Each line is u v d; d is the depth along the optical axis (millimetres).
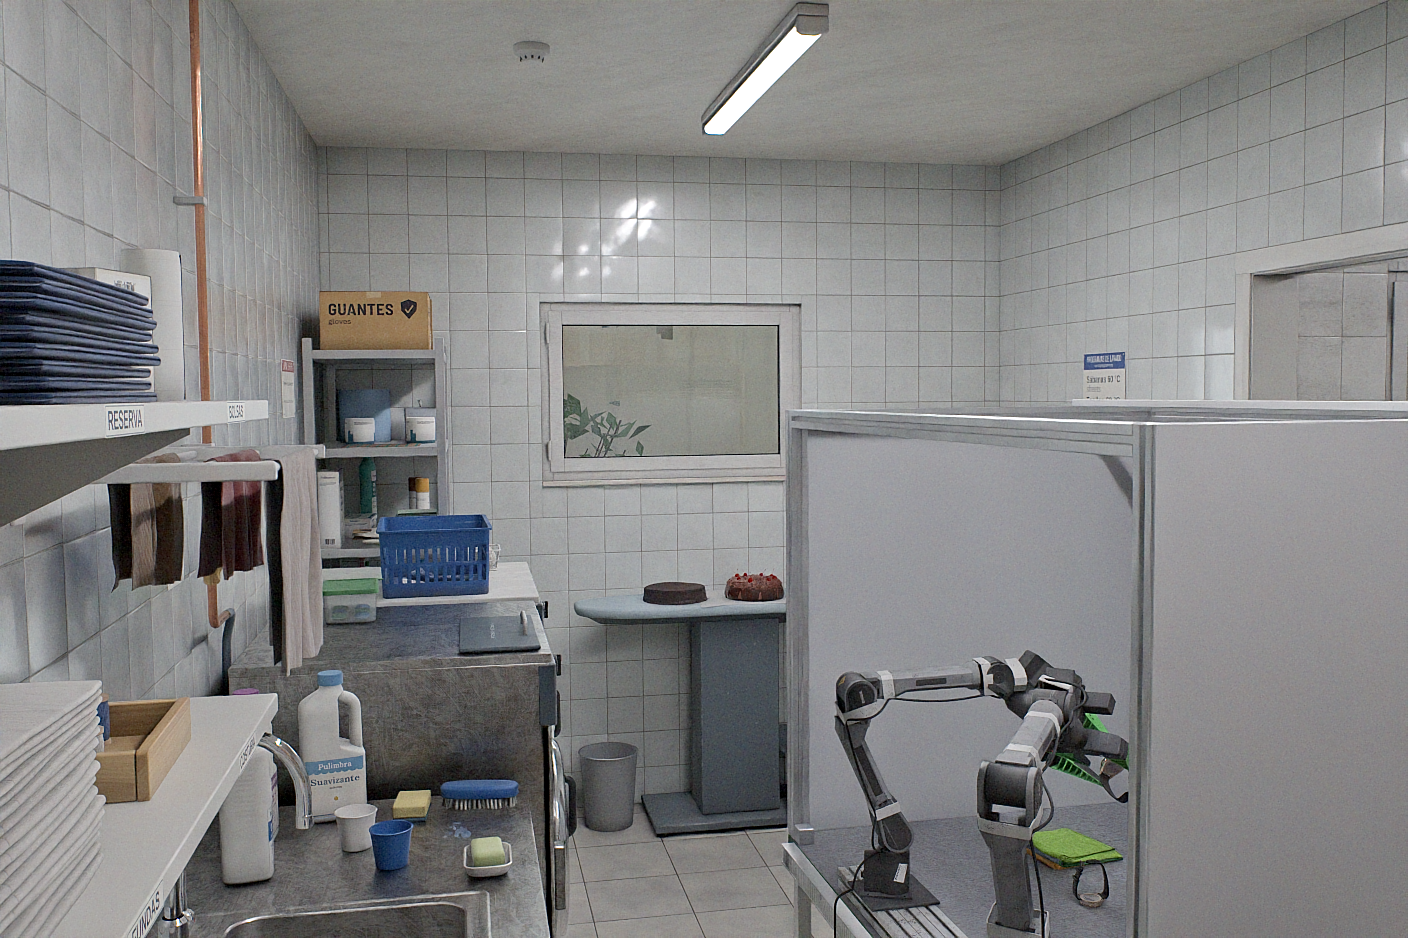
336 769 2407
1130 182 4257
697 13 3126
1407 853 1467
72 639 1697
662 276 5023
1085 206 4570
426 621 3042
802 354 5159
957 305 5283
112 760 1056
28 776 759
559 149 4850
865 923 2333
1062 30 3297
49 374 808
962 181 5256
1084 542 2947
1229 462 1380
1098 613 2967
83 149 1790
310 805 1799
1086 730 2106
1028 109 4226
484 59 3535
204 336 2373
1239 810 1409
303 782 1790
